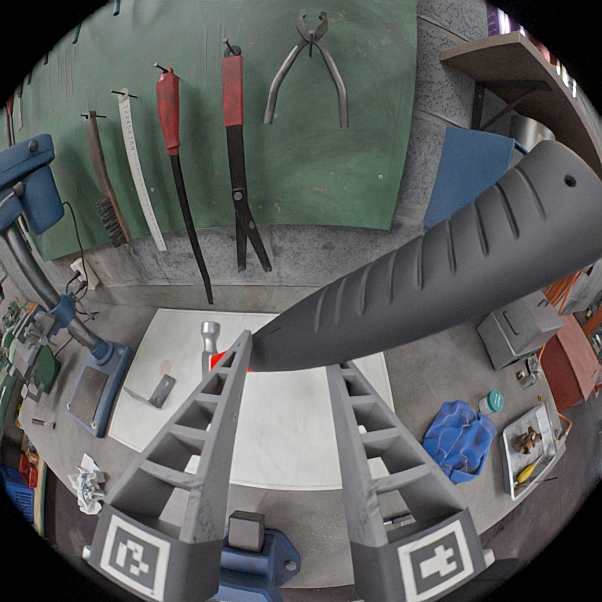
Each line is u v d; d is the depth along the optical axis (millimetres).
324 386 405
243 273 461
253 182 277
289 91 170
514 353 309
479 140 136
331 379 81
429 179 275
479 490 163
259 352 108
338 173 264
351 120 199
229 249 411
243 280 483
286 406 372
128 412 309
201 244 400
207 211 311
